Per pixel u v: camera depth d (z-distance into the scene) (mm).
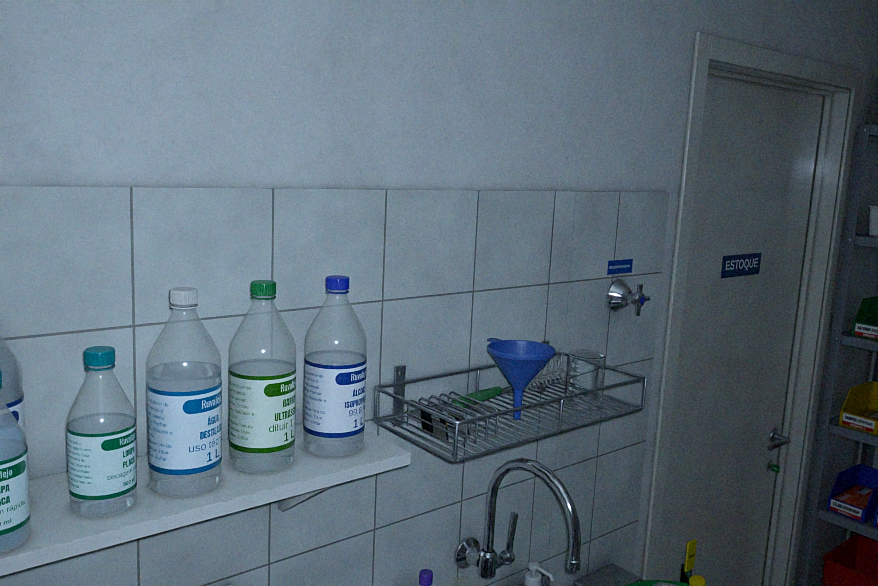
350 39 1180
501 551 1506
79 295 980
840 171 2298
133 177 1008
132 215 1006
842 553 2610
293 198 1150
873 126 2262
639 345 1773
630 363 1762
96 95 964
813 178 2340
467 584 1530
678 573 2202
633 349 1760
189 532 1129
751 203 2133
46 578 1010
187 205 1050
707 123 1937
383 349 1303
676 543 2169
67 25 931
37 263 943
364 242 1244
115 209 991
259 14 1082
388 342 1307
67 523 869
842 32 2173
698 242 1997
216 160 1076
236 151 1092
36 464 979
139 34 985
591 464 1728
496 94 1386
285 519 1232
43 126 932
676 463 2101
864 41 2267
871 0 2254
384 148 1251
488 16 1346
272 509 1214
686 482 2150
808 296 2391
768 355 2338
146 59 995
